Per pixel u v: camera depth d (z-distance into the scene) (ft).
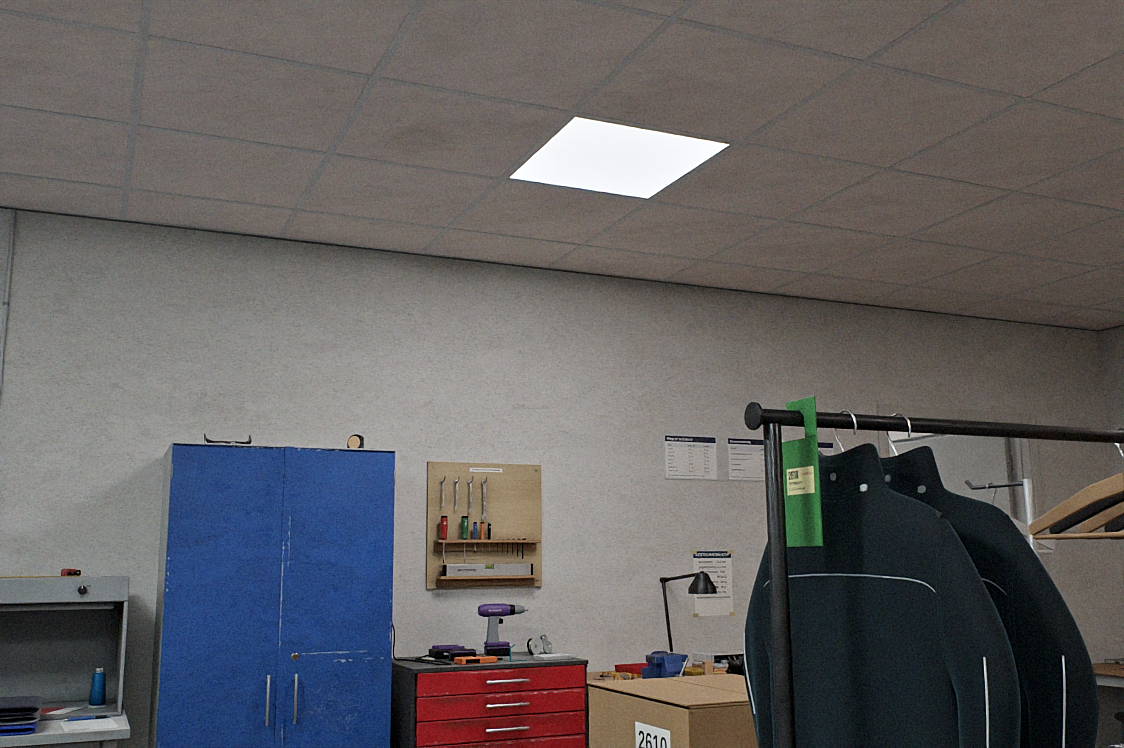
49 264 13.097
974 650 4.478
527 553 14.993
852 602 5.207
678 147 11.270
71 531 12.708
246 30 8.713
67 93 9.840
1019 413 19.365
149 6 8.314
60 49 9.005
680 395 16.520
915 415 18.343
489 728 12.664
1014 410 19.393
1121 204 13.216
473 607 14.591
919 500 5.359
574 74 9.552
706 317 16.960
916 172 12.057
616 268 15.864
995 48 9.148
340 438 14.222
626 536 15.731
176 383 13.478
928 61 9.374
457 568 14.386
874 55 9.236
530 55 9.187
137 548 12.974
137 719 12.665
